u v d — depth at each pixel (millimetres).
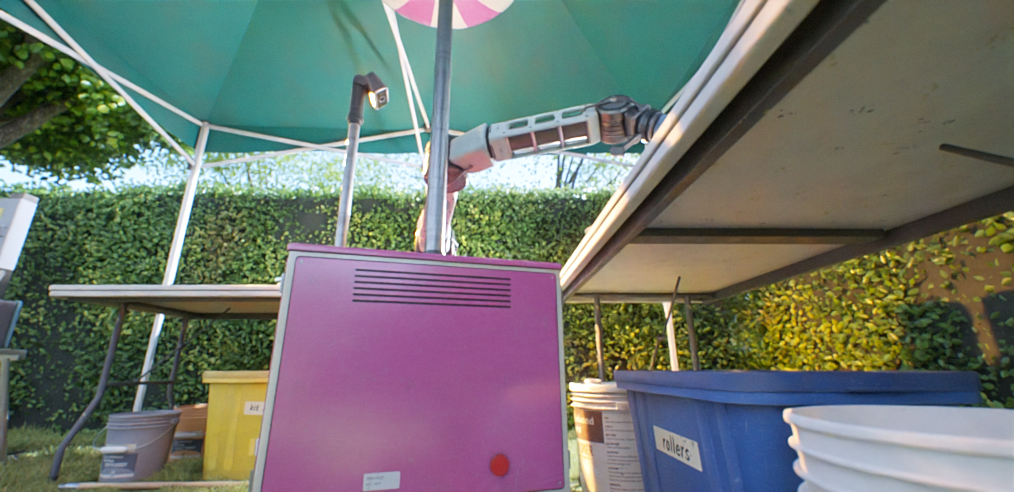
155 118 2388
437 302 737
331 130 2794
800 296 2283
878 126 537
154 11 2018
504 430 709
